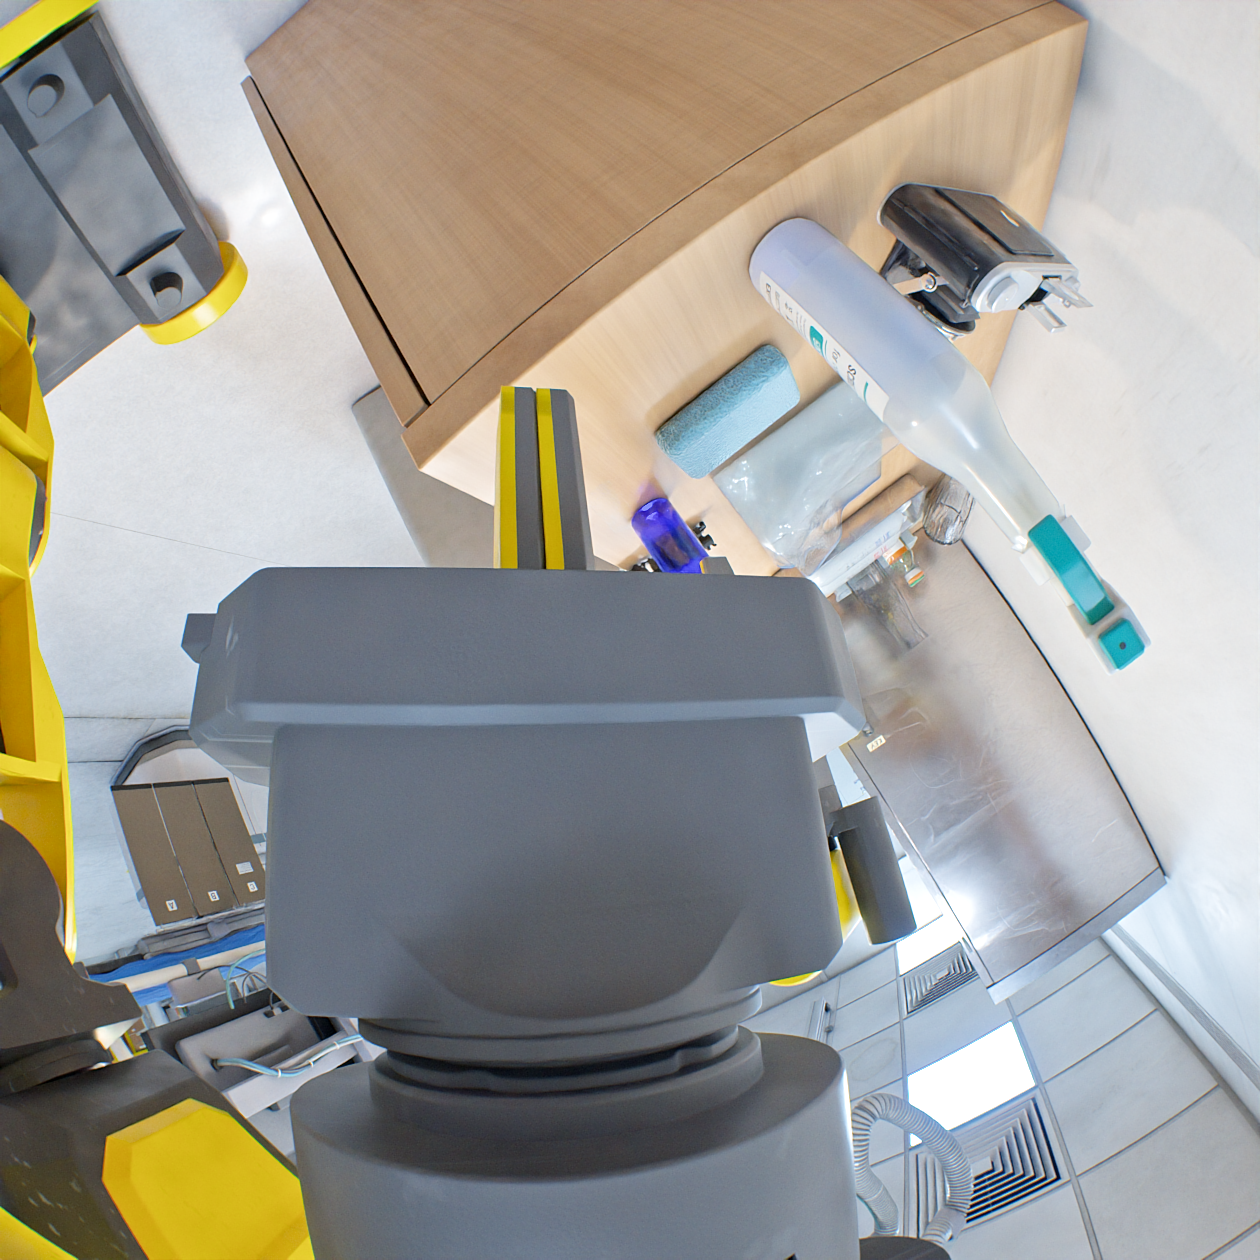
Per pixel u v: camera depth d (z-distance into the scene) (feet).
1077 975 6.955
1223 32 0.368
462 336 1.000
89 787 6.169
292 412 4.039
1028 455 2.436
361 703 0.264
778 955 0.257
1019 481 0.784
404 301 1.068
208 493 4.132
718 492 1.770
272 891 0.230
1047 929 3.641
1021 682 3.950
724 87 0.870
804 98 0.813
